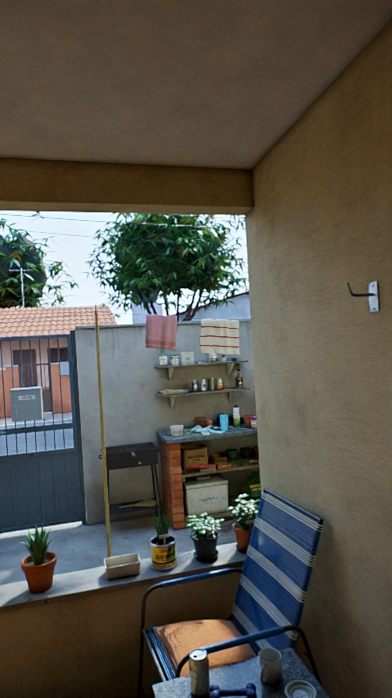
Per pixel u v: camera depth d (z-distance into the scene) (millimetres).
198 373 4804
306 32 1358
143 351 4656
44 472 4436
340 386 1698
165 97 1659
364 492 1591
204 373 4821
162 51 1404
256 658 1617
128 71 1493
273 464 2341
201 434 4344
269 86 1630
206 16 1268
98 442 4525
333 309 1713
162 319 3475
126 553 3811
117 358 4587
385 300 1424
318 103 1729
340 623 1798
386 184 1388
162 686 1510
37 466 4421
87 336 4514
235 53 1435
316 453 1902
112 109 1718
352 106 1528
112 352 4575
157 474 4674
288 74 1564
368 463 1559
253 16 1279
